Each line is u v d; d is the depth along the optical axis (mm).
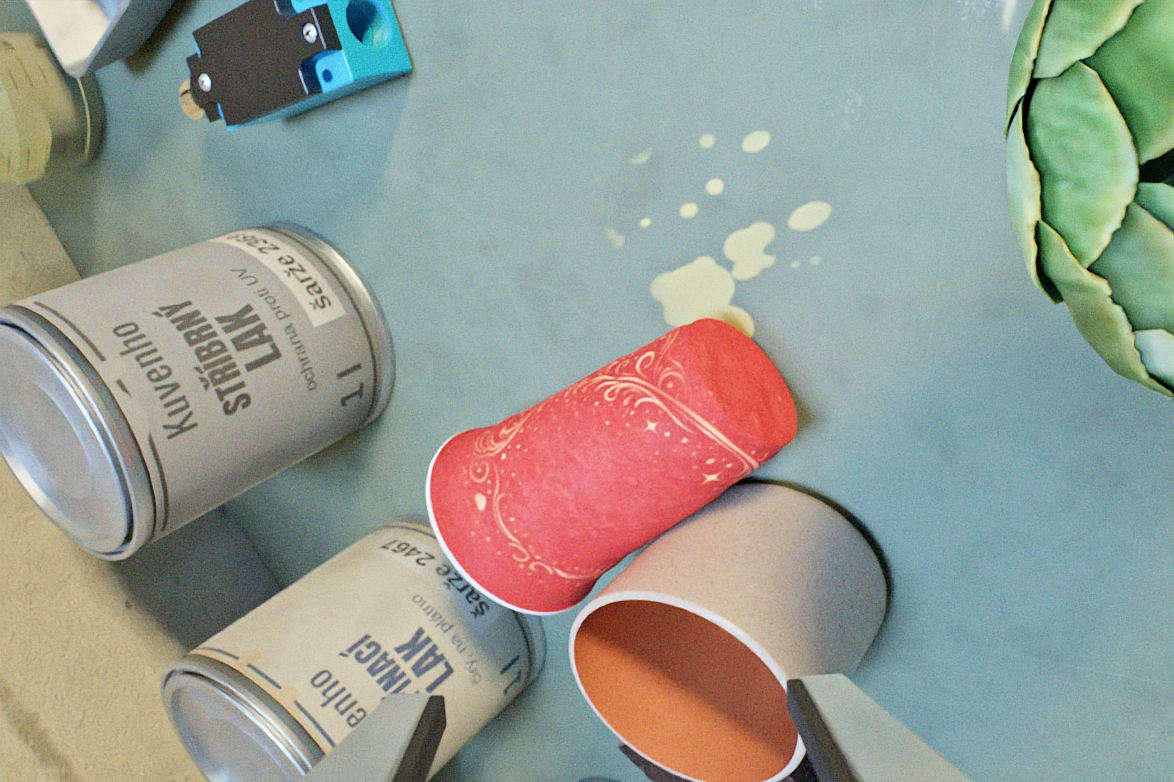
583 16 286
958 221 251
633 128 293
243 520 543
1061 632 286
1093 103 107
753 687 329
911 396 281
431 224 358
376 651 366
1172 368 104
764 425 274
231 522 559
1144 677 276
